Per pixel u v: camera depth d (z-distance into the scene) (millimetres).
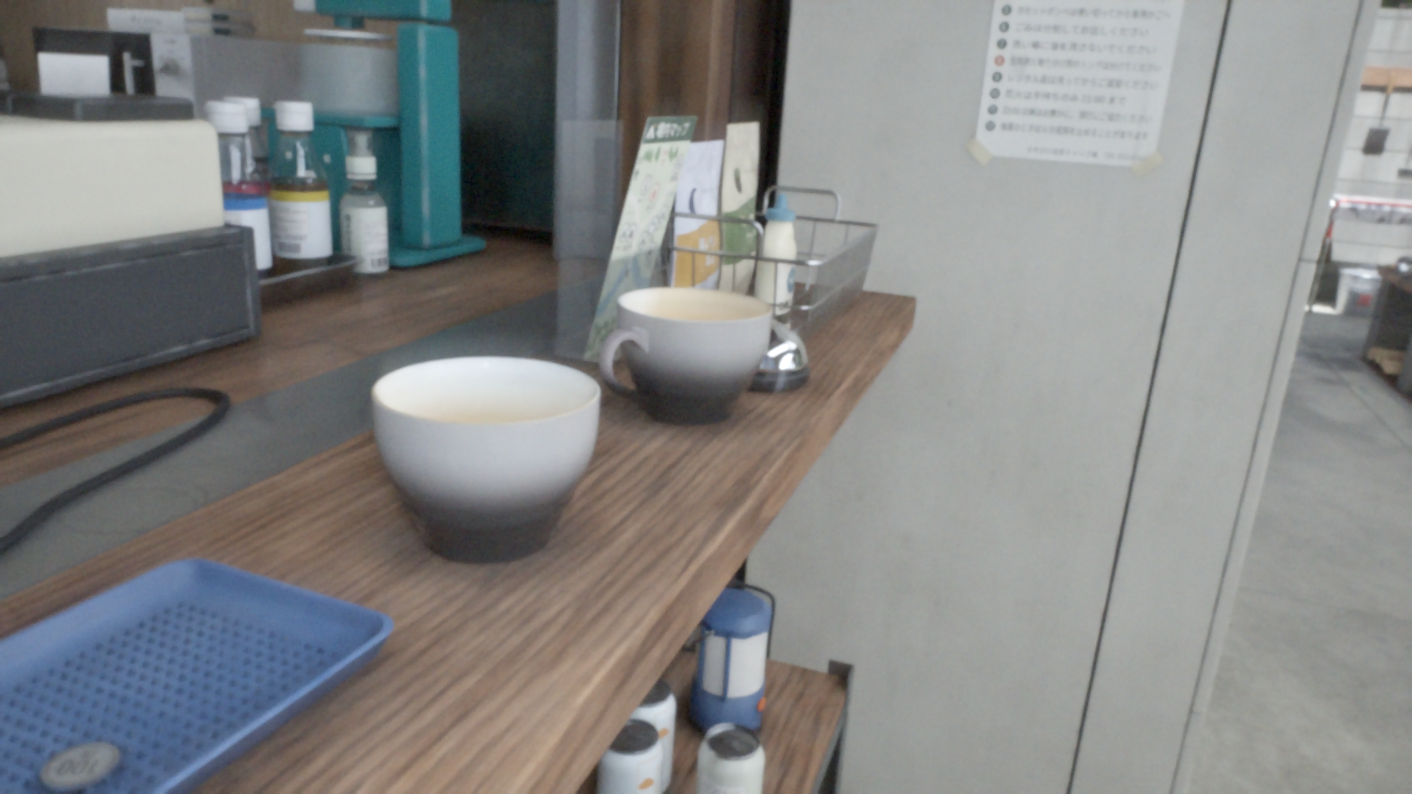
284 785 339
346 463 613
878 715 1517
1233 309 1203
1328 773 1820
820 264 894
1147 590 1328
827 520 1460
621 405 753
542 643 433
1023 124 1227
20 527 494
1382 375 4668
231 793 334
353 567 488
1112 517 1318
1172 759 1378
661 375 688
